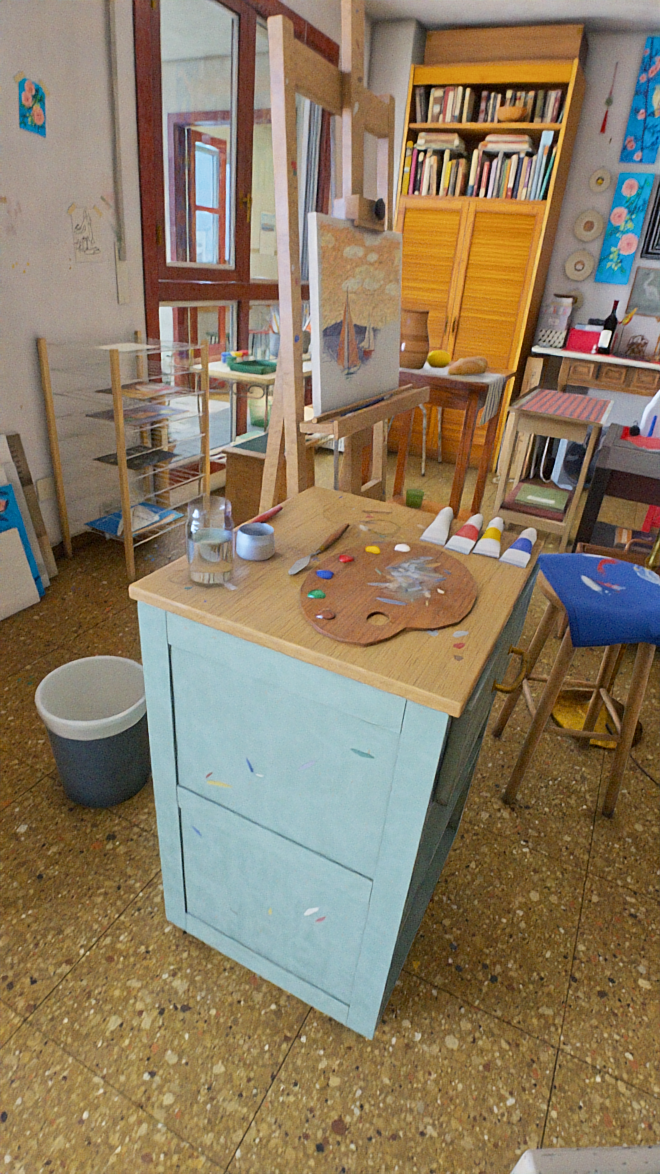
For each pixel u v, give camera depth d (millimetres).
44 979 1019
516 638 921
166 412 2350
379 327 1449
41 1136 826
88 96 1950
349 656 628
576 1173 282
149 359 2550
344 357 1313
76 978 1026
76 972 1035
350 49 1136
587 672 1990
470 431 1851
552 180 3181
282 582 762
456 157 3492
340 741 681
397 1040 980
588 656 2078
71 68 1866
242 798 809
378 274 1391
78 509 2451
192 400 5264
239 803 816
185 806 874
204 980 1043
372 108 1300
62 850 1250
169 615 723
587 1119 893
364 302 1352
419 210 3549
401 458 2389
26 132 1805
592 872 1300
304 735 704
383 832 702
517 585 805
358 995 868
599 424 2233
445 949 1126
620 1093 927
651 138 3222
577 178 3471
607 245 3521
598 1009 1043
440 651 650
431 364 1990
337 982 887
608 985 1082
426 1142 858
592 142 3367
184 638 727
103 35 1926
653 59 3073
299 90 1069
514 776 1430
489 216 3391
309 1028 987
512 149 3219
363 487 1691
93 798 1337
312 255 1139
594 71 3229
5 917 1110
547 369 3967
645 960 1128
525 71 3045
